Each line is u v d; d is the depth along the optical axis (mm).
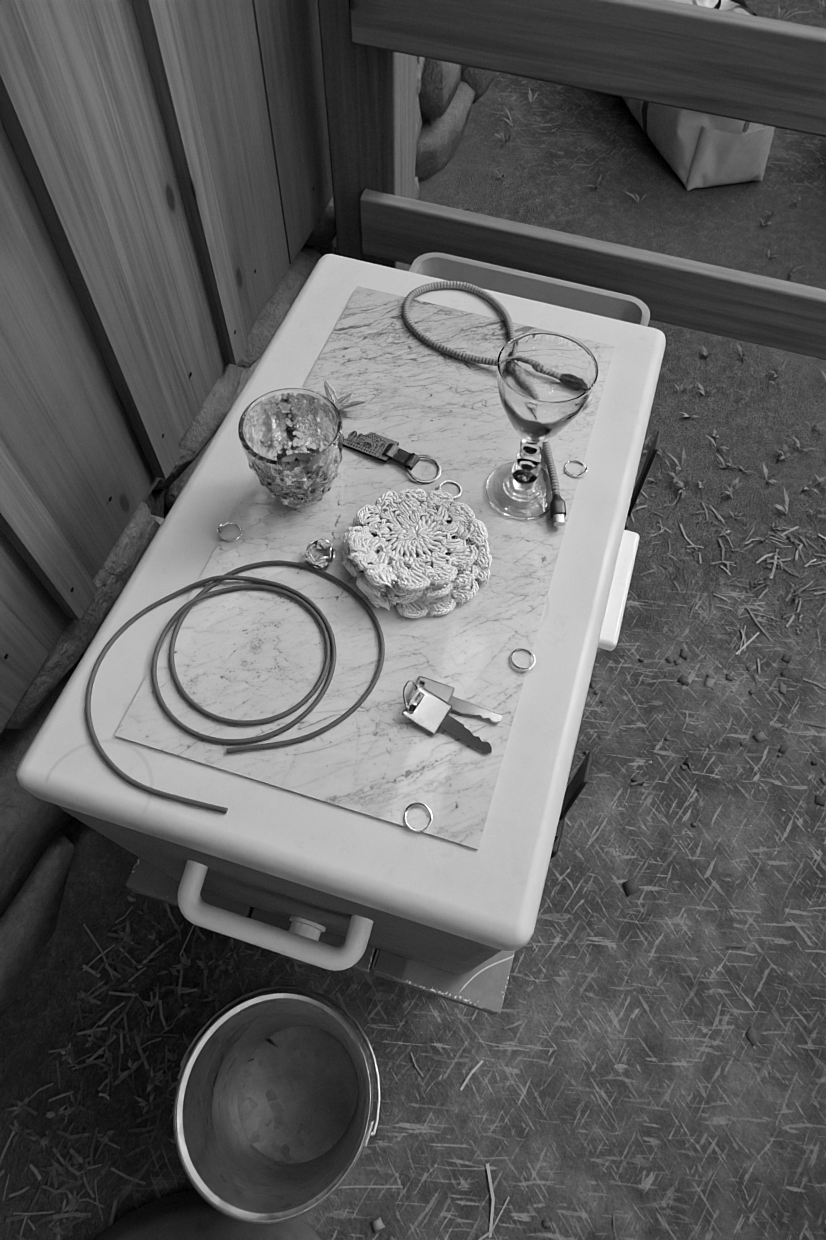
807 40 974
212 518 649
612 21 1016
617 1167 1070
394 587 593
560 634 607
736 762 1365
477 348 757
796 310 1275
